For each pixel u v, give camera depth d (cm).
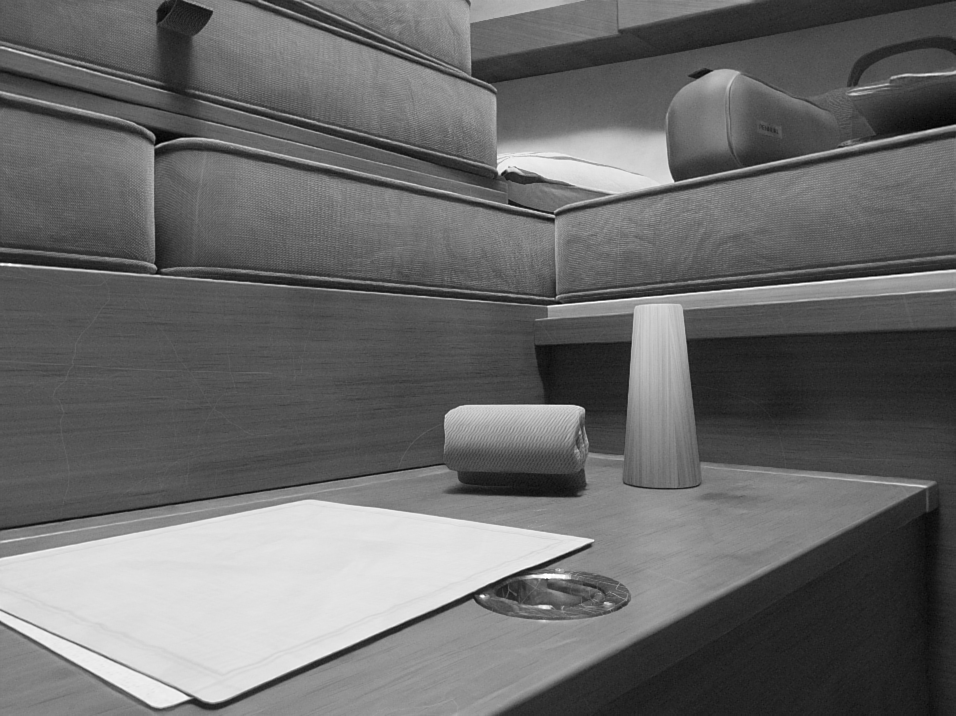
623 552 31.6
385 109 65.8
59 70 45.8
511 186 82.5
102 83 47.6
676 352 48.3
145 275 44.0
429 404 60.3
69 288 40.9
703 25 126.6
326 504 42.8
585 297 69.4
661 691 24.3
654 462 47.6
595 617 23.5
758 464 57.4
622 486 48.8
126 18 50.3
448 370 61.9
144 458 43.7
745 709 28.9
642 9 123.4
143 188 45.8
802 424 55.1
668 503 42.6
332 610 23.8
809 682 33.8
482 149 74.3
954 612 48.4
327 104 61.5
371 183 58.5
